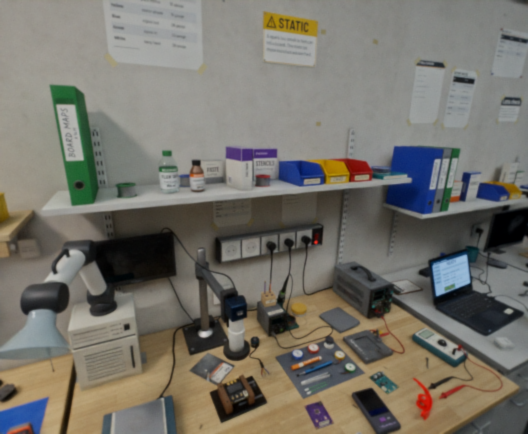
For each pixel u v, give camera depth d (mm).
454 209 1478
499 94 1774
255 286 1421
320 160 1267
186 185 1047
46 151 942
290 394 981
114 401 949
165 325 1281
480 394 990
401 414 918
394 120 1495
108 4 905
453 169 1381
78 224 1036
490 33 1605
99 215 1056
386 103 1445
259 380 1033
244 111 1168
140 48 969
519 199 1700
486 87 1710
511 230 1703
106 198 875
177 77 1038
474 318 1354
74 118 741
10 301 1015
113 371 1001
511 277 1764
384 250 1732
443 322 1351
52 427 866
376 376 1036
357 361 1122
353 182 1168
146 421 827
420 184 1380
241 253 1288
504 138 1913
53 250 1026
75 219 1028
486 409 950
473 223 2032
